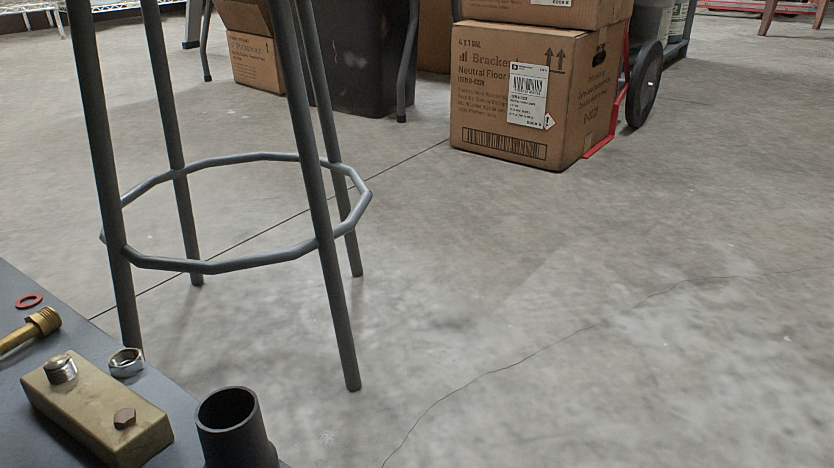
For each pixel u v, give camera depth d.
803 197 1.275
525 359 0.818
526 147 1.425
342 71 1.784
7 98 2.069
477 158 1.503
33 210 1.260
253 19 1.949
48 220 1.217
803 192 1.298
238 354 0.834
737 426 0.707
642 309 0.919
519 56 1.335
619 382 0.776
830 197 1.273
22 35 3.228
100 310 0.933
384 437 0.698
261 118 1.827
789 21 3.357
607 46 1.414
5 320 0.587
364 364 0.813
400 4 1.707
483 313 0.914
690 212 1.217
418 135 1.667
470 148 1.529
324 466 0.662
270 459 0.378
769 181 1.353
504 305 0.933
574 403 0.743
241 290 0.979
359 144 1.606
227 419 0.382
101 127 0.600
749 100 1.943
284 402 0.750
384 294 0.964
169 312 0.926
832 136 1.621
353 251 0.979
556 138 1.365
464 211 1.233
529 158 1.433
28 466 0.429
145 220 1.212
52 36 3.189
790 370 0.792
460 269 1.029
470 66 1.426
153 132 1.717
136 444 0.417
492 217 1.206
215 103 1.983
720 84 2.130
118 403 0.443
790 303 0.929
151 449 0.430
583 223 1.178
